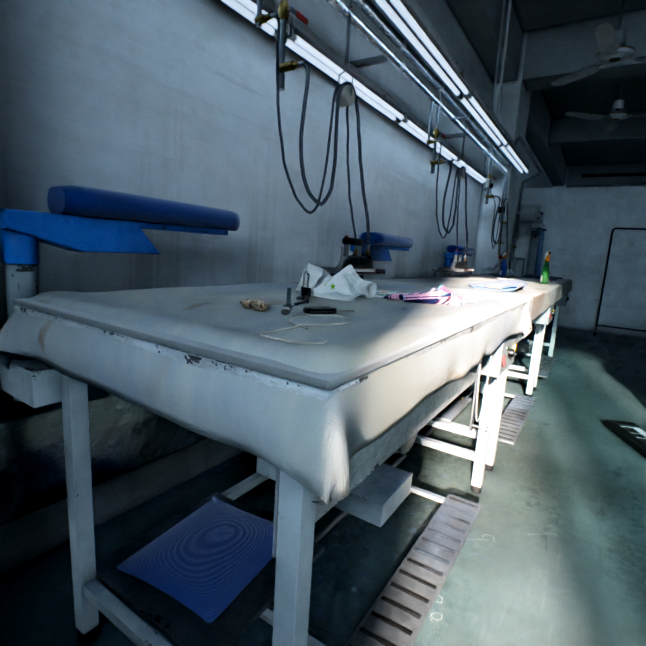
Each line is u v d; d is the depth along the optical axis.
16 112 1.077
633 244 6.147
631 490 1.885
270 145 1.886
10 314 0.926
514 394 3.176
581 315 6.618
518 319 1.481
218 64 1.584
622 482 1.953
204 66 1.534
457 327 0.858
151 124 1.396
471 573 1.331
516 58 4.490
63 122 1.174
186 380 0.569
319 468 0.436
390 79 2.725
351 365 0.508
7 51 1.041
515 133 4.724
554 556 1.428
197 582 0.948
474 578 1.310
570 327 6.721
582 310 6.602
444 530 1.421
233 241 1.784
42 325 0.795
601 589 1.289
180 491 1.678
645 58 3.135
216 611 0.891
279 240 2.034
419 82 2.353
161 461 1.635
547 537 1.528
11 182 1.092
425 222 3.608
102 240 1.043
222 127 1.646
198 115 1.545
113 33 1.249
